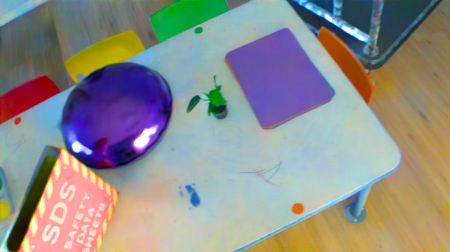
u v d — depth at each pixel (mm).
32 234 806
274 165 1085
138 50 1520
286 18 1323
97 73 1125
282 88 1185
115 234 1083
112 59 1526
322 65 1205
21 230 807
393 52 1551
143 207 1105
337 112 1121
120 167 1080
